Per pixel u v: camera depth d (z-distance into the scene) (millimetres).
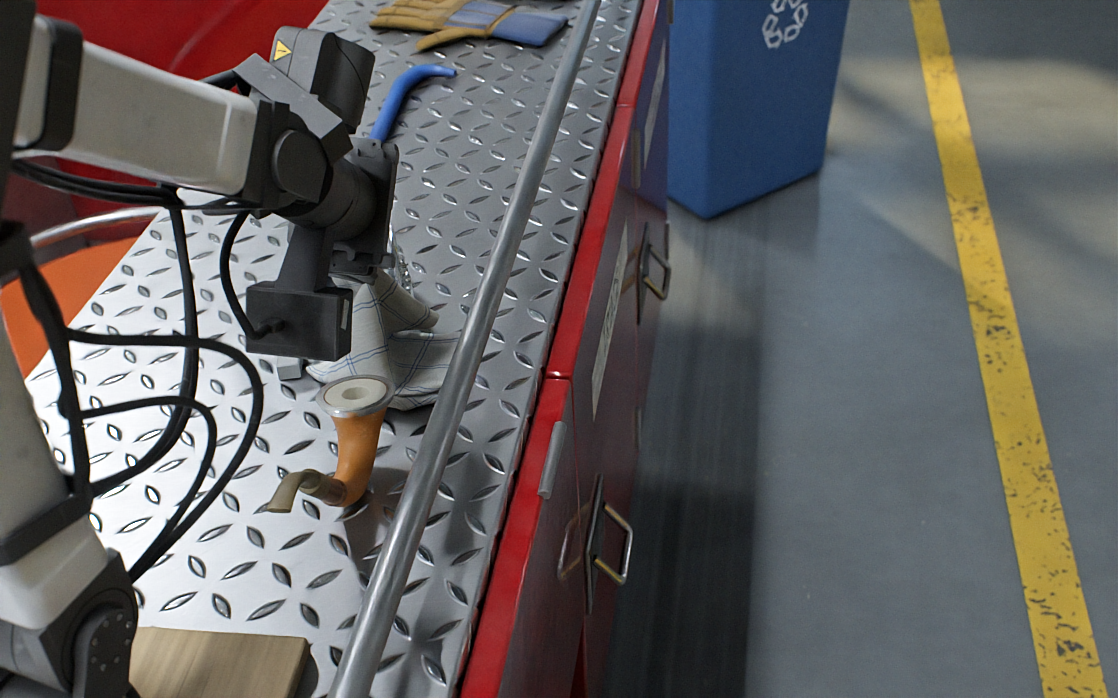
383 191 838
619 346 1367
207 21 1951
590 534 1172
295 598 791
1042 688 1877
